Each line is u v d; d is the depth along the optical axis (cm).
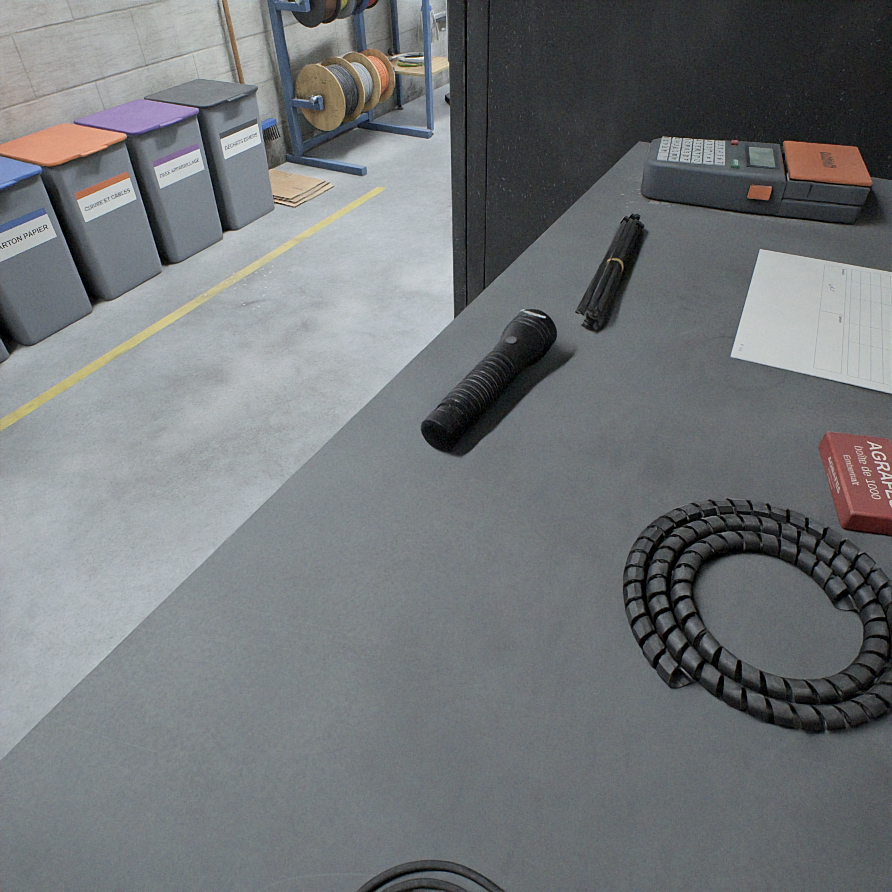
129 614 138.2
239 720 31.1
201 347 213.4
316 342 213.5
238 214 276.6
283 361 206.0
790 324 54.9
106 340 218.3
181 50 268.0
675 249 65.9
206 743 30.3
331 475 43.3
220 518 157.8
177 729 30.8
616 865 26.2
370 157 342.8
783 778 28.4
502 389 47.3
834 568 35.7
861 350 51.8
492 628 34.4
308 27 292.7
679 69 86.4
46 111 230.2
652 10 83.8
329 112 315.0
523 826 27.4
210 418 186.1
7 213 194.9
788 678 30.8
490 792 28.4
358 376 199.0
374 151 349.6
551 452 44.3
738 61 82.5
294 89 329.4
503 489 41.9
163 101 250.6
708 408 47.3
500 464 43.6
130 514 159.5
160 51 260.1
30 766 29.7
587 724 30.5
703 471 42.5
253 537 39.5
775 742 29.6
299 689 32.2
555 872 26.1
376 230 275.7
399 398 49.1
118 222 229.0
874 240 66.4
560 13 89.5
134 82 255.1
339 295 235.8
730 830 27.0
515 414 47.4
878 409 46.7
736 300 58.3
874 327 54.2
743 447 44.1
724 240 67.1
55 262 213.4
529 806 27.9
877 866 25.8
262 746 30.2
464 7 95.7
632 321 56.1
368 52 335.3
